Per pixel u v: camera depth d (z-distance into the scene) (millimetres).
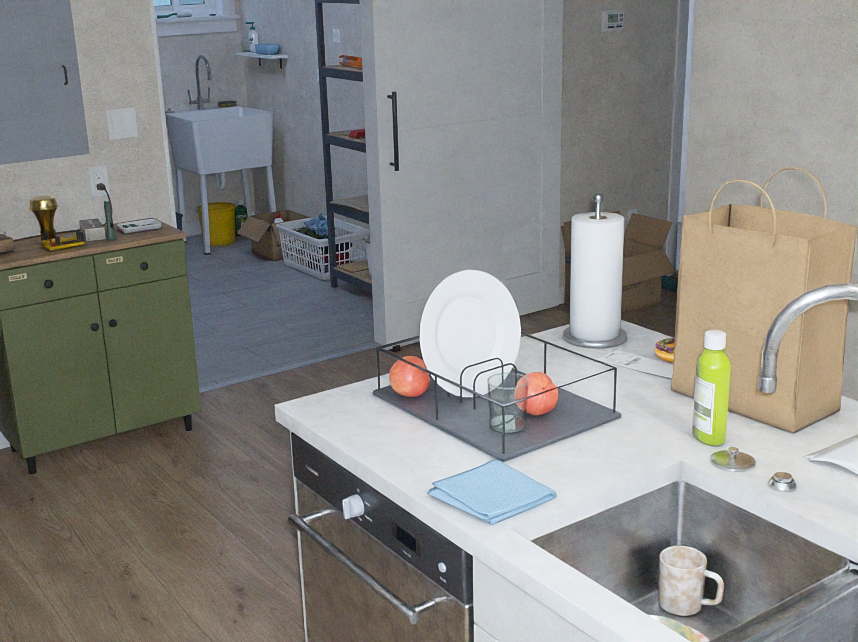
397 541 1927
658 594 1921
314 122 6720
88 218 4197
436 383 2070
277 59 6947
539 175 5412
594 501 1815
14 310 3758
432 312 2131
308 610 2336
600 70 5539
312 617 2326
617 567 1891
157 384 4145
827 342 2037
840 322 2045
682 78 5887
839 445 1957
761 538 1809
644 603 1928
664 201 6067
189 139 6754
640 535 1909
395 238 4990
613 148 5733
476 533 1702
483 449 1974
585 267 2447
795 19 3521
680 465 1927
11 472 4017
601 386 2266
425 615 1907
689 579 1859
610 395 2219
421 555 1866
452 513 1765
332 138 5827
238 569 3334
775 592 1803
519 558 1628
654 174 5964
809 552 1732
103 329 3964
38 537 3553
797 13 3510
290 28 6722
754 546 1825
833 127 3488
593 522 1830
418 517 1823
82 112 4078
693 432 2014
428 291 5191
